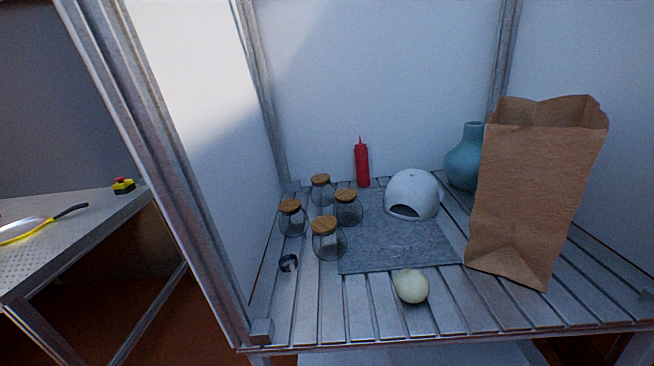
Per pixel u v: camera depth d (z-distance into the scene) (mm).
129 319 1508
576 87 638
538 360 849
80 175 1400
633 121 525
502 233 538
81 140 1305
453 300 555
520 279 550
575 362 952
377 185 1034
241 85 748
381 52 879
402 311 539
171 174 342
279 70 910
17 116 1262
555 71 692
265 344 513
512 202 504
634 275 534
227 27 694
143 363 1259
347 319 551
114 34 269
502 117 649
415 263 641
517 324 481
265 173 878
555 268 576
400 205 877
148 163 335
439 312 524
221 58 630
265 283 659
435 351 815
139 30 361
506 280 567
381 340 497
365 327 518
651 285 510
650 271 528
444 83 920
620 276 537
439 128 995
